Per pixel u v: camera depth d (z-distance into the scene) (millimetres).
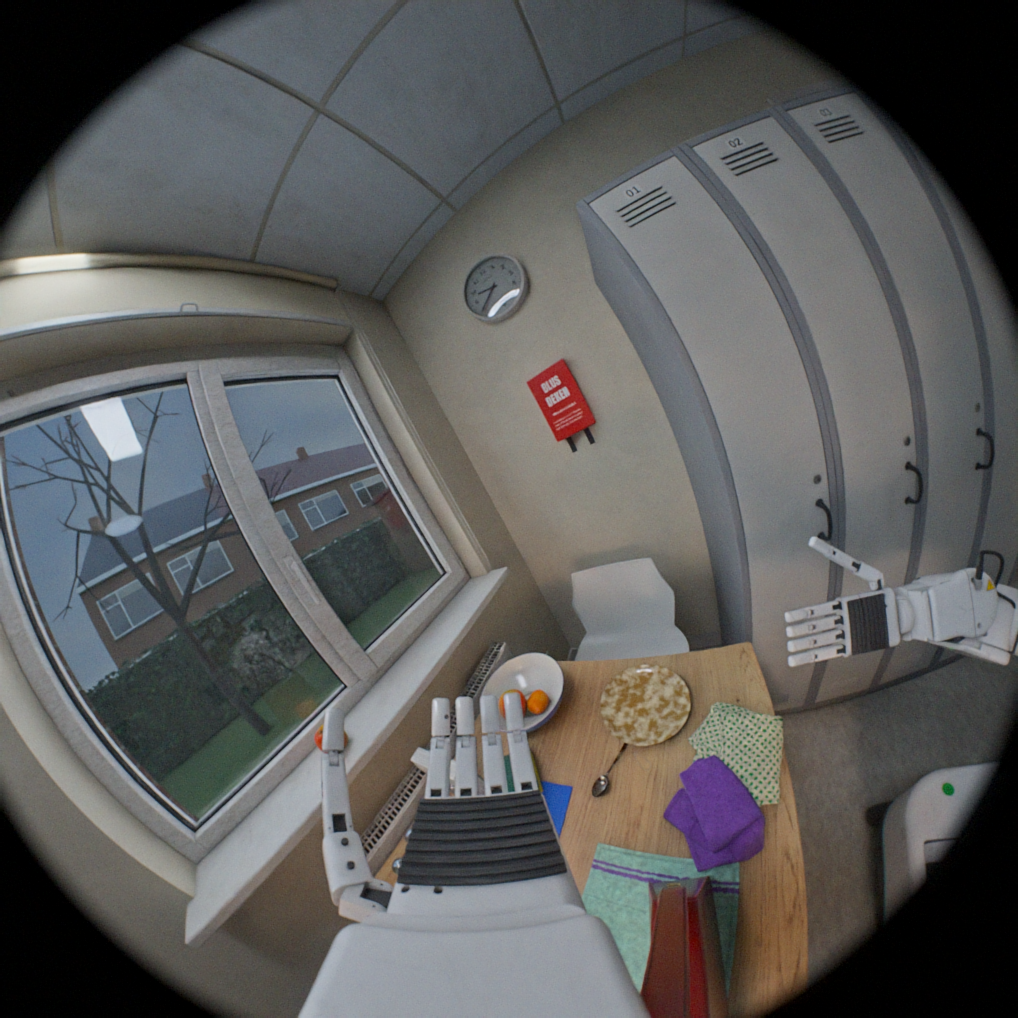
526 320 859
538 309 820
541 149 469
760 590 452
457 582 1033
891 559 222
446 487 978
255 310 516
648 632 852
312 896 180
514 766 129
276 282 590
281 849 185
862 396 199
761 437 357
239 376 558
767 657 483
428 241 846
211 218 263
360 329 911
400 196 562
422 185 548
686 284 314
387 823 361
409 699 532
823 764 264
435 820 82
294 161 265
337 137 257
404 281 990
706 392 385
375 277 916
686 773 245
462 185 603
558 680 563
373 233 677
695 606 979
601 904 129
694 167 176
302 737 440
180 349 409
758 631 481
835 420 253
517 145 462
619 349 759
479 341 980
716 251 253
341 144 283
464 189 626
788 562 395
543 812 86
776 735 194
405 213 649
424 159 441
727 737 248
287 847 194
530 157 503
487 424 1133
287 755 391
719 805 169
